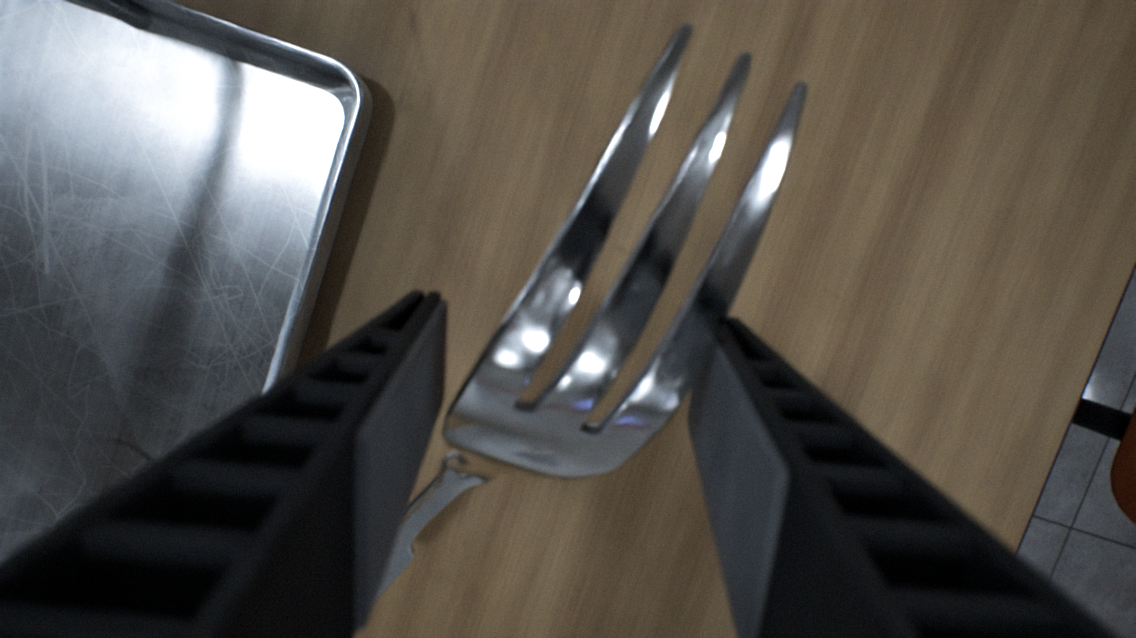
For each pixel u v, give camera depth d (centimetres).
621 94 30.3
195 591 5.1
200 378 30.0
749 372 9.0
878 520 6.0
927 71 31.3
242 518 6.0
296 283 29.8
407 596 32.2
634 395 10.3
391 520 8.3
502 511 32.1
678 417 32.3
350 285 30.3
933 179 31.9
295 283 29.8
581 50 30.0
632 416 10.5
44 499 30.0
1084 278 33.1
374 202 30.0
